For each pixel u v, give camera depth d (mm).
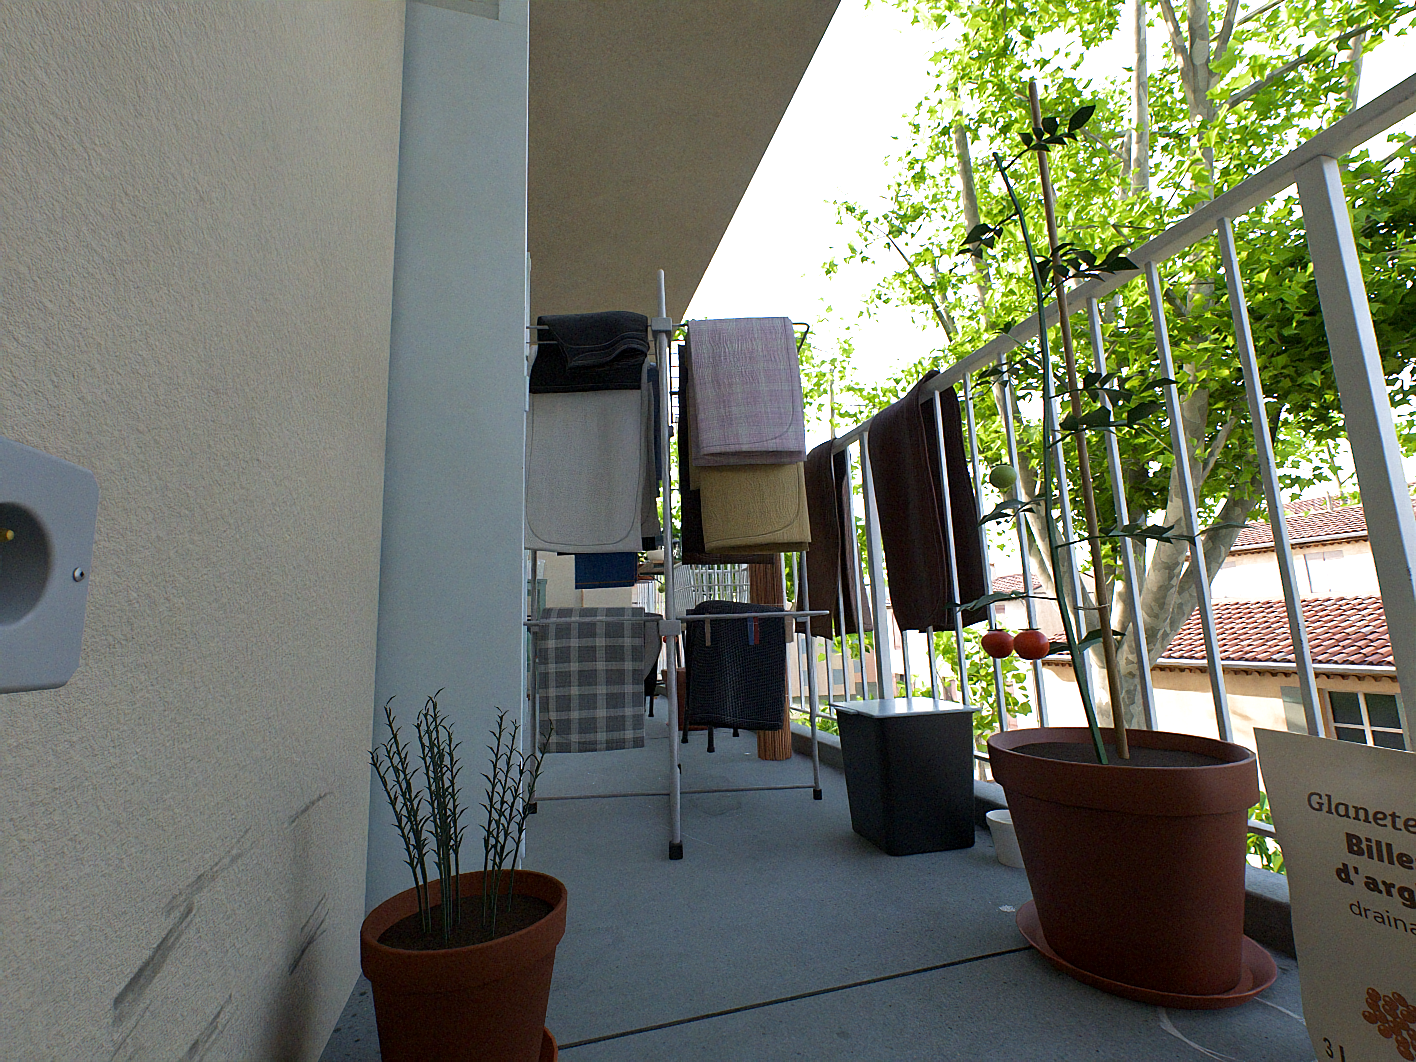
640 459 1452
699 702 1432
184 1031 384
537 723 3082
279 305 522
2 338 246
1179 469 944
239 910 458
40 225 265
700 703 1430
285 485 539
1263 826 835
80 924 292
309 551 601
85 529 240
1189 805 674
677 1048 639
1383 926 513
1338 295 753
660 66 2326
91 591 298
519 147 1078
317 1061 637
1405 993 504
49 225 270
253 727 479
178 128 369
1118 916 706
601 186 2938
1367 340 737
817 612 1290
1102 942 719
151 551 346
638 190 2974
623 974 781
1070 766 723
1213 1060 593
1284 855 587
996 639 834
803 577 1625
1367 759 547
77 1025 291
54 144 272
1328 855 550
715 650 1474
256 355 479
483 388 995
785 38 2233
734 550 1378
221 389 424
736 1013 693
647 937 874
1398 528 700
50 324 271
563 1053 637
